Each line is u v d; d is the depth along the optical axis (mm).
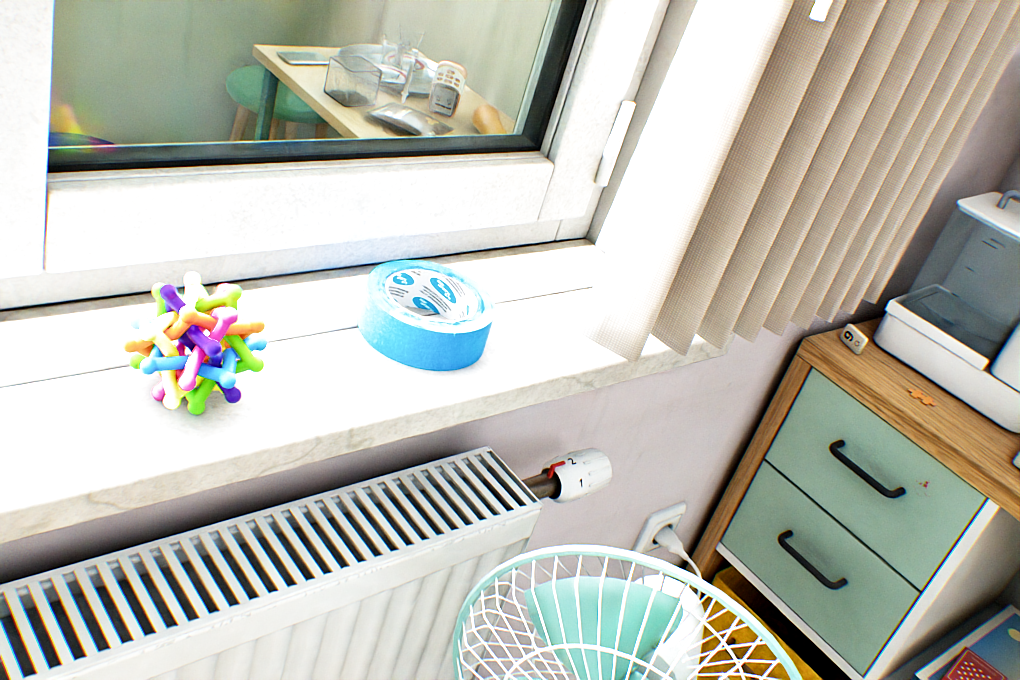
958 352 1337
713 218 805
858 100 794
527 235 1058
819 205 838
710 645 1626
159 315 692
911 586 1320
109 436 661
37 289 745
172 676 762
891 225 974
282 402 739
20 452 628
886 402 1304
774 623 1815
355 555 877
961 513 1252
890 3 761
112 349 736
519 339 904
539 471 1182
